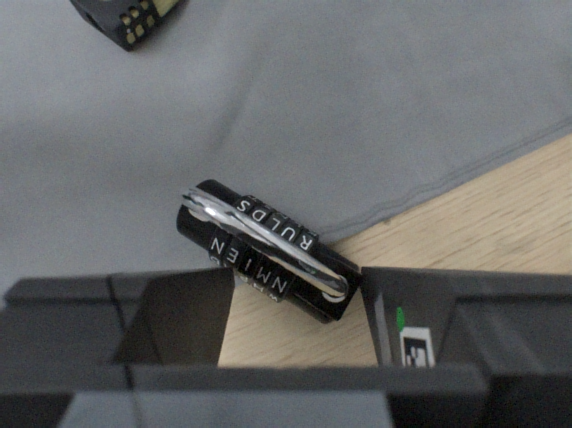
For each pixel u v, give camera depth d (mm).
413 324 86
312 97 205
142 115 207
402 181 193
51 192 199
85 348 56
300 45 213
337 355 176
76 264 190
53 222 195
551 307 62
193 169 199
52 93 212
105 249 191
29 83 214
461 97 202
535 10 211
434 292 72
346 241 188
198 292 101
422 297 79
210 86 209
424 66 207
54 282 66
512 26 210
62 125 207
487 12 212
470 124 198
